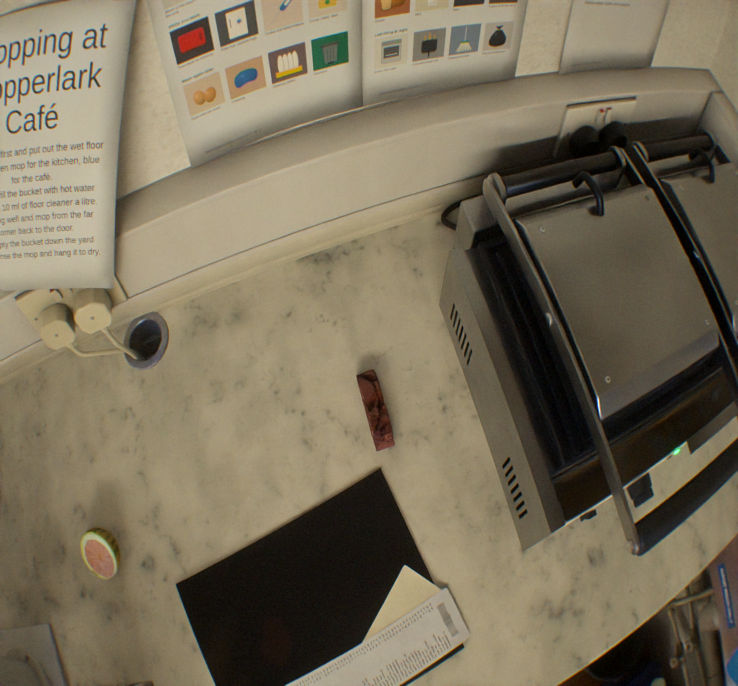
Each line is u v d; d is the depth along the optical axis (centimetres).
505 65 60.0
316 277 74.6
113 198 48.5
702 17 58.3
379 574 59.3
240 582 58.7
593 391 46.5
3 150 38.3
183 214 55.6
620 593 57.3
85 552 55.9
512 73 61.2
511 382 55.0
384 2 48.5
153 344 76.3
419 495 63.3
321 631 56.7
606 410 46.3
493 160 67.5
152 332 75.0
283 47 49.0
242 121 54.4
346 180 61.5
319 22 48.1
